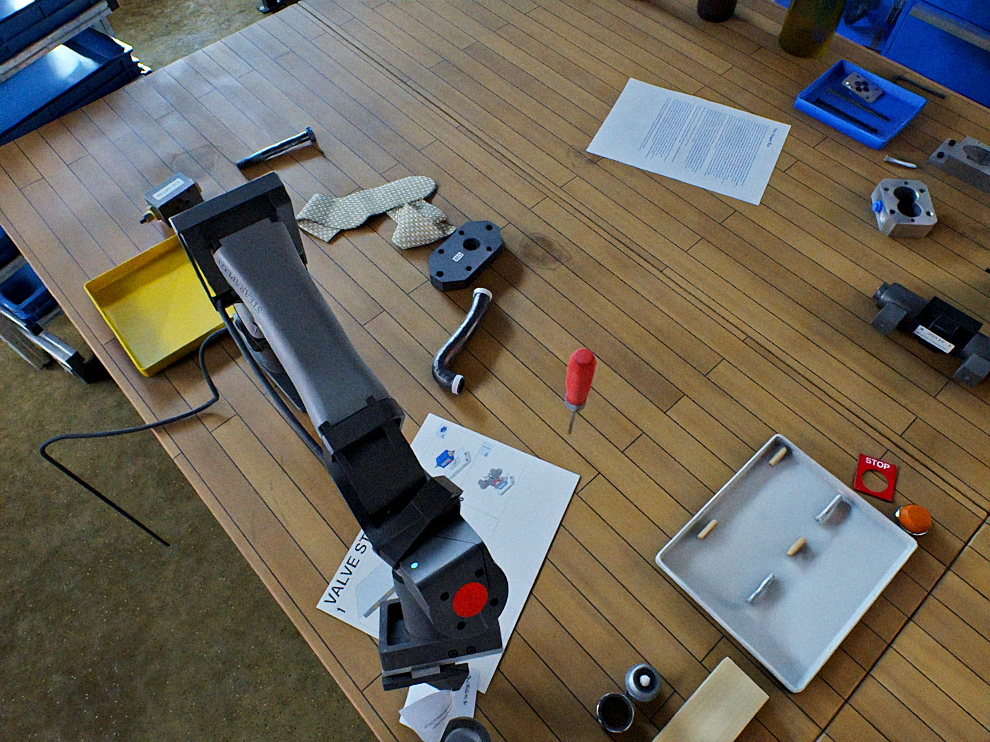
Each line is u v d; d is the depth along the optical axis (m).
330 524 0.853
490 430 0.915
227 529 0.852
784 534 0.832
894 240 1.069
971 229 1.077
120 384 0.963
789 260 1.053
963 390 0.932
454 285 1.025
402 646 0.559
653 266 1.055
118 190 1.157
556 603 0.799
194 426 0.926
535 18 1.383
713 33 1.347
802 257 1.055
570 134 1.207
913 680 0.750
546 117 1.231
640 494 0.865
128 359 0.983
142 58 2.813
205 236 0.527
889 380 0.942
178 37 2.882
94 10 1.518
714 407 0.926
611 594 0.803
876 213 1.095
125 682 1.603
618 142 1.192
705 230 1.087
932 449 0.889
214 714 1.565
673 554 0.822
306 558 0.832
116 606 1.693
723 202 1.117
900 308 0.958
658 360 0.965
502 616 0.791
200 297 1.034
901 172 1.144
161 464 1.885
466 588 0.478
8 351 2.086
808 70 1.284
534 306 1.017
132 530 1.791
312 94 1.276
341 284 1.046
